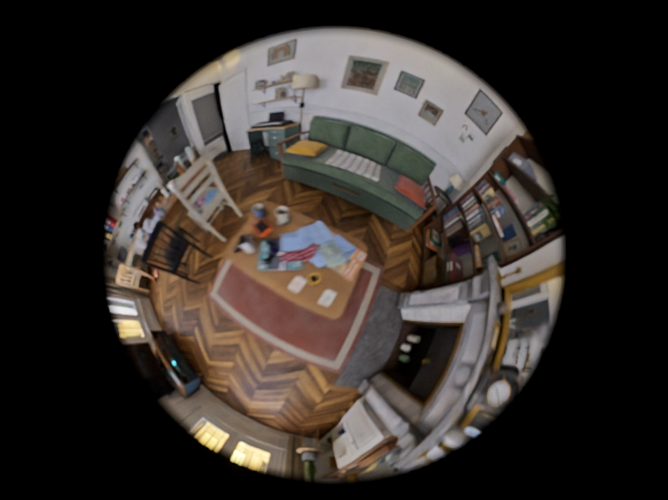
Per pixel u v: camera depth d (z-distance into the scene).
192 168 0.334
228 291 0.953
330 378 0.826
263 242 0.749
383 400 0.459
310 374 0.818
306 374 0.812
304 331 0.973
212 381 0.419
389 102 0.610
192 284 0.847
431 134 0.752
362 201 1.402
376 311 1.135
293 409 0.568
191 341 0.565
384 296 1.200
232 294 0.954
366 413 0.440
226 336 0.783
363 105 0.786
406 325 1.116
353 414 0.512
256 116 1.056
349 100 0.756
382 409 0.374
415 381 0.488
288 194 1.464
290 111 1.034
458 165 0.860
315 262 0.748
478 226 0.604
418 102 0.412
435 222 1.373
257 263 0.703
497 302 0.195
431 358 0.535
